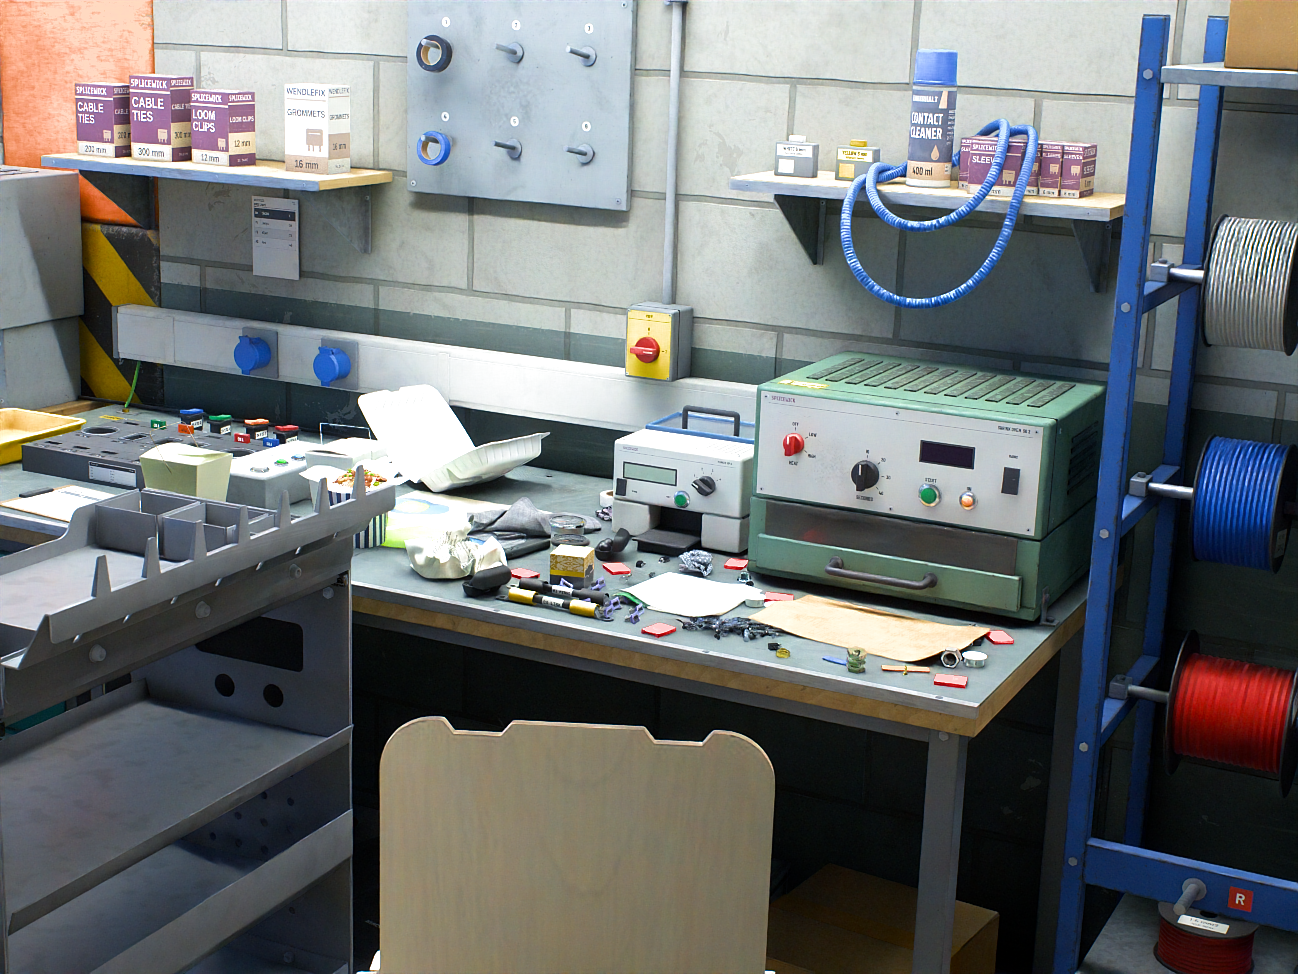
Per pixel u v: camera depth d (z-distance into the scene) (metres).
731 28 3.129
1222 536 2.606
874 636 2.607
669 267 3.245
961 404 2.688
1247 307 2.527
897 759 3.263
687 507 2.972
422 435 3.400
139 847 2.259
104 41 3.712
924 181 2.876
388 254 3.518
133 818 2.390
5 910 2.079
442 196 3.441
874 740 3.275
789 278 3.173
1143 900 2.947
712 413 3.048
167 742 2.630
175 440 3.371
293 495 3.161
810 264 3.151
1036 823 3.173
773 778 1.413
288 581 2.452
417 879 1.446
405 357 3.487
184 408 3.809
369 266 3.542
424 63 3.324
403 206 3.482
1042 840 3.174
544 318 3.398
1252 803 3.003
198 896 2.652
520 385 3.389
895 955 2.858
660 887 1.439
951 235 3.034
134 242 3.780
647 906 1.443
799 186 2.893
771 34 3.100
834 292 3.142
